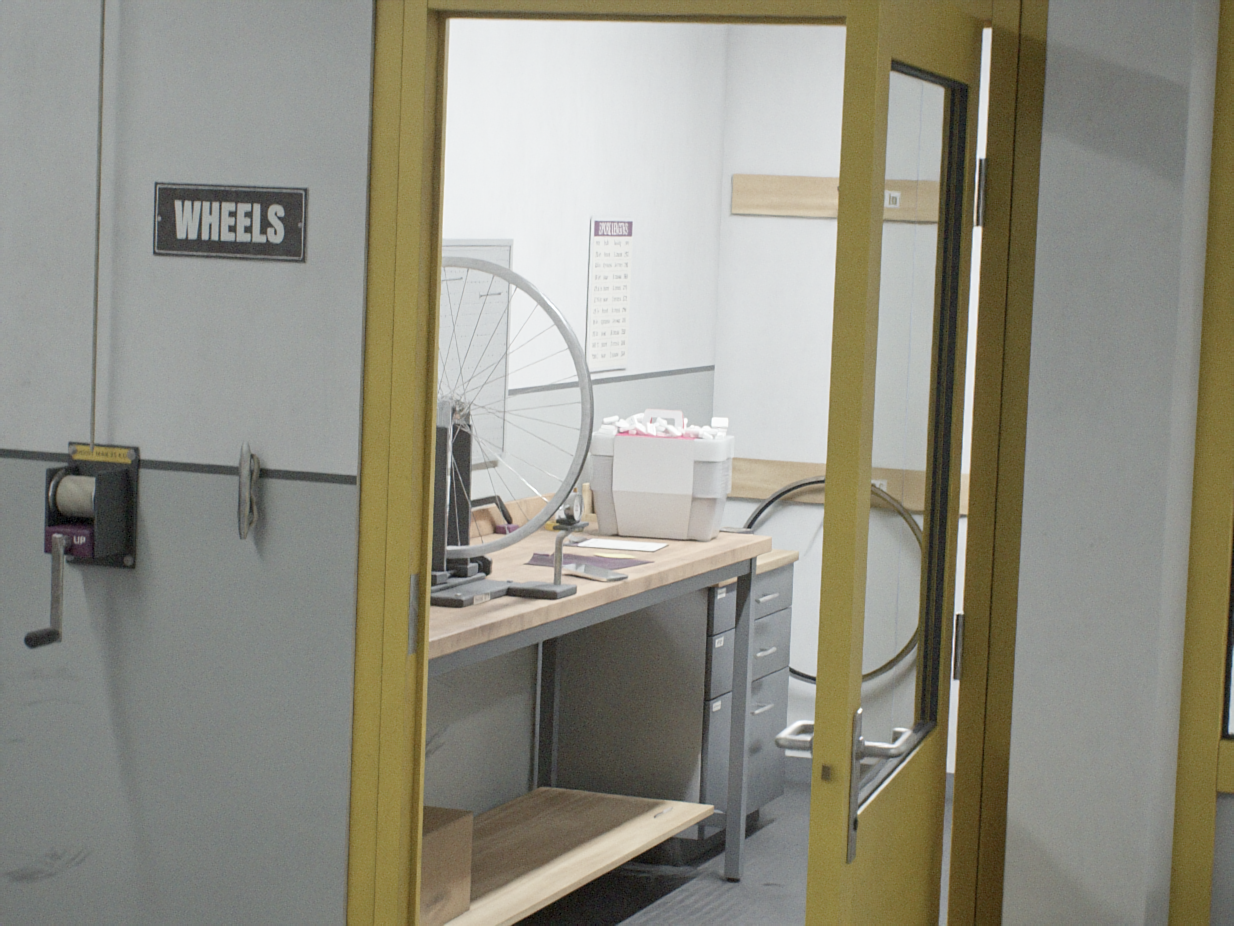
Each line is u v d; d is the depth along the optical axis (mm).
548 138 7804
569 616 6533
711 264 9101
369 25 5149
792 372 9109
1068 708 4580
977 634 4856
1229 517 4706
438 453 6286
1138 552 4526
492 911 6543
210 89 5264
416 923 5305
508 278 6269
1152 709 4535
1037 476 4572
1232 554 4733
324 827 5283
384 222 5178
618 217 8299
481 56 7360
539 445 7889
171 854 5395
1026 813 4614
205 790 5362
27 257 5415
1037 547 4579
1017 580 4831
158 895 5410
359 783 5267
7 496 5463
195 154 5283
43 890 5493
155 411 5345
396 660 5222
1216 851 4772
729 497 9207
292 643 5281
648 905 7512
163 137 5302
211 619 5334
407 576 5204
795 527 9139
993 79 4785
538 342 7835
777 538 9162
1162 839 4665
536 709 7996
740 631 7742
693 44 8813
